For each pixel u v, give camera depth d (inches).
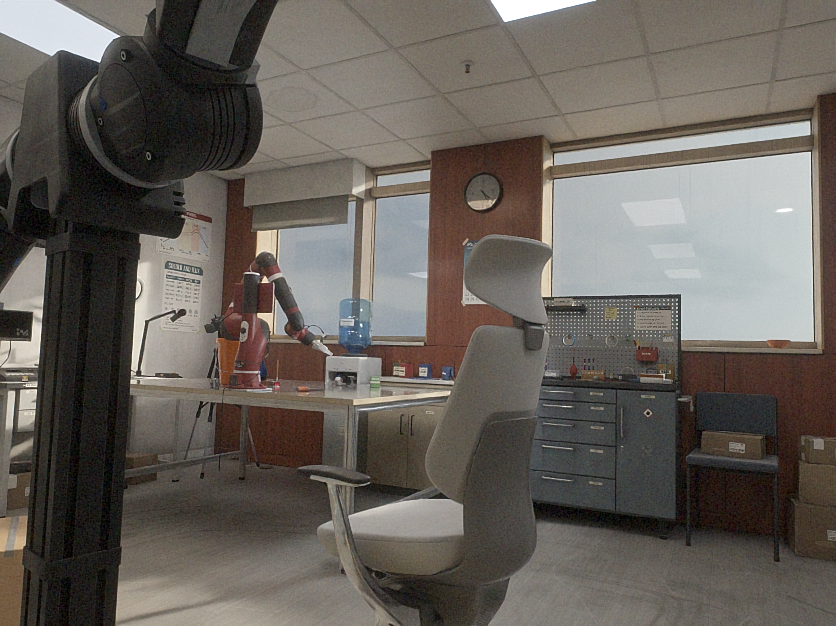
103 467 21.65
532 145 171.98
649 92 141.95
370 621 87.21
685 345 156.67
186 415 207.97
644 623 89.31
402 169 201.15
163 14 15.45
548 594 99.27
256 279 125.02
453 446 54.06
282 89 146.32
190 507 147.16
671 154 161.79
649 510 131.89
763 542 132.33
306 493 165.50
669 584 105.42
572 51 124.22
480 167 178.90
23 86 149.05
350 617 88.34
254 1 15.44
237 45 16.51
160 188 21.83
